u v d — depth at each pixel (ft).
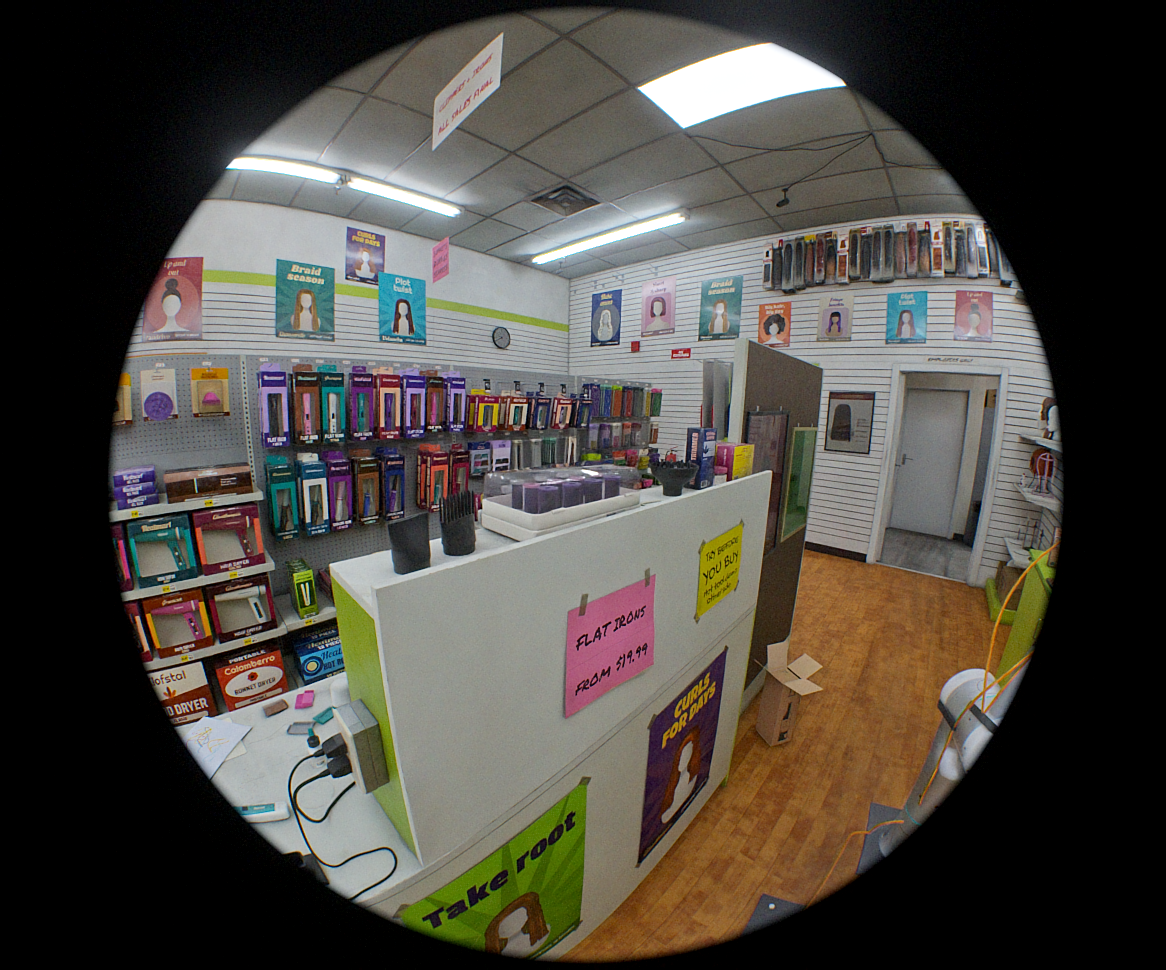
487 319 18.665
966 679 2.073
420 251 15.860
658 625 3.179
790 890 3.834
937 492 16.965
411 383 7.648
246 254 11.546
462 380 8.430
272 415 6.118
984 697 1.763
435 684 1.767
